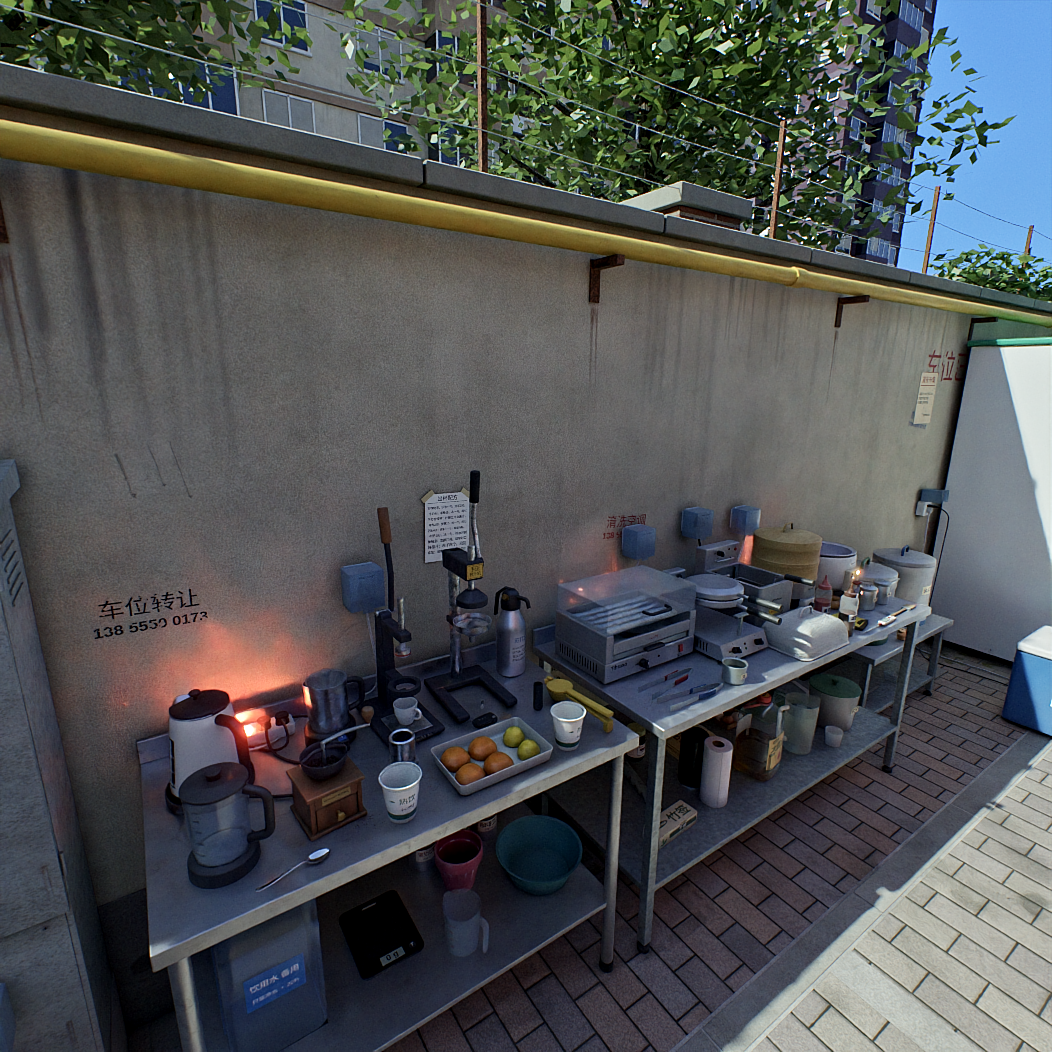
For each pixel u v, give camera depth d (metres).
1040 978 1.723
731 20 4.260
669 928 1.873
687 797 2.117
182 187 1.258
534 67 5.529
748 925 1.885
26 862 1.087
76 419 1.239
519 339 1.801
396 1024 1.357
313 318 1.459
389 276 1.542
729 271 2.121
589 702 1.595
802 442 2.782
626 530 2.202
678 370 2.216
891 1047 1.542
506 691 1.705
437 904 1.668
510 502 1.909
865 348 2.921
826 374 2.776
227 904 1.037
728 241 2.168
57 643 1.302
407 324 1.595
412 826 1.220
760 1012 1.623
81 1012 1.213
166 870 1.107
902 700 2.535
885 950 1.805
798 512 2.889
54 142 1.055
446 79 4.450
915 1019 1.609
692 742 2.116
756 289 2.370
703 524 2.371
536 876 1.759
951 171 4.192
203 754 1.240
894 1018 1.612
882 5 4.097
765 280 2.268
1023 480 3.372
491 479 1.850
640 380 2.118
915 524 3.674
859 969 1.746
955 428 3.711
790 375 2.618
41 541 1.249
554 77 4.263
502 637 1.805
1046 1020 1.610
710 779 2.049
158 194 1.238
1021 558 3.428
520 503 1.932
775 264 2.403
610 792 1.591
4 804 1.049
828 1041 1.555
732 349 2.363
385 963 1.480
